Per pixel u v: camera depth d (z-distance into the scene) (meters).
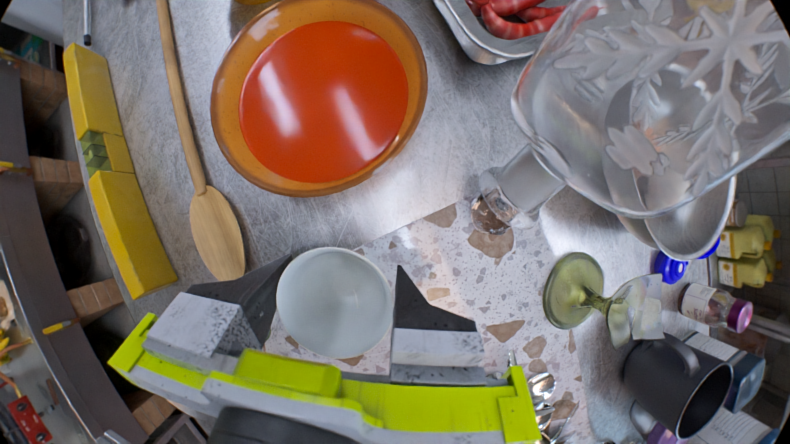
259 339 0.120
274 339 0.213
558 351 0.217
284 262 0.152
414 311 0.114
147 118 0.196
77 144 0.196
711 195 0.157
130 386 1.029
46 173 0.717
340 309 0.182
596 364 0.221
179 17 0.187
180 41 0.190
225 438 0.054
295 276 0.152
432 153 0.203
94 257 0.962
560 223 0.208
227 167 0.202
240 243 0.195
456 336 0.099
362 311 0.179
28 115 0.773
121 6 0.182
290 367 0.072
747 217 0.796
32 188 0.633
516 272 0.209
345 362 0.215
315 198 0.205
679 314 0.219
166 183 0.202
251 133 0.168
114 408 0.673
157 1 0.174
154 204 0.204
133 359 0.078
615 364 0.222
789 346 0.688
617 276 0.213
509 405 0.081
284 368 0.071
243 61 0.155
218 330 0.090
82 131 0.153
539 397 0.212
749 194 0.843
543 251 0.208
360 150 0.170
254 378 0.066
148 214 0.202
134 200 0.190
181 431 0.975
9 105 0.548
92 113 0.161
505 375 0.098
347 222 0.207
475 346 0.095
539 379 0.217
